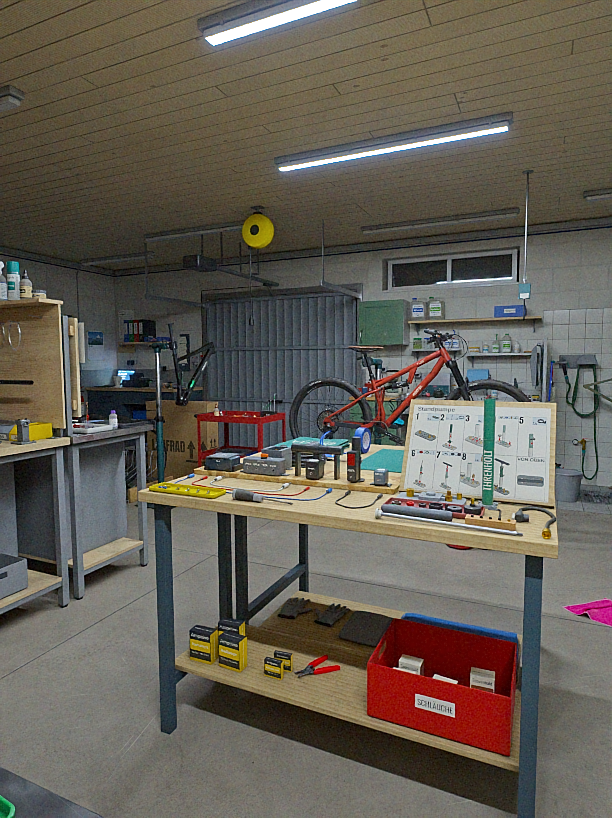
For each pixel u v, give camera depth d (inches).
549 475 59.51
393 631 70.66
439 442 65.98
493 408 57.51
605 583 117.44
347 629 86.27
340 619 92.13
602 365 205.85
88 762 65.53
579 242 205.92
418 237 231.50
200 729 71.33
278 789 61.21
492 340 222.43
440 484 63.78
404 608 106.07
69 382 106.81
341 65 97.56
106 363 305.34
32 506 117.08
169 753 66.97
